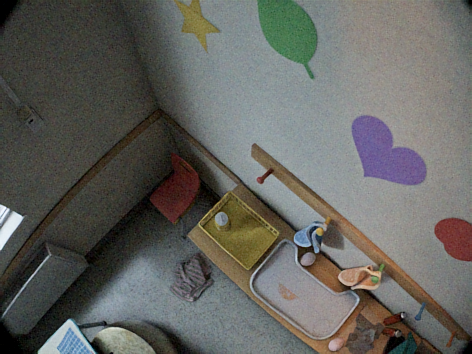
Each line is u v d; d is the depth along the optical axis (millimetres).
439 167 355
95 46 868
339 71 406
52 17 603
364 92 396
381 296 950
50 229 1266
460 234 383
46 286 1313
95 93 1040
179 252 1897
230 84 717
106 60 968
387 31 277
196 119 1147
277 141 754
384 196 538
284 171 824
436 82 267
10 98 649
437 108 293
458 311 515
